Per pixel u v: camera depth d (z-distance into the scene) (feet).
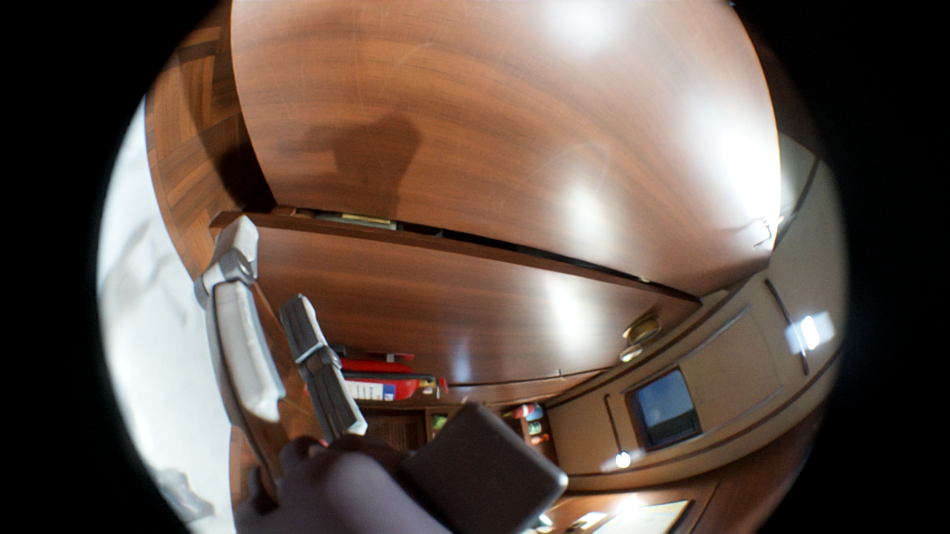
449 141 0.622
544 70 0.391
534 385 3.980
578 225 1.044
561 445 5.522
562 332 2.090
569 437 5.339
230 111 0.456
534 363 2.733
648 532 1.074
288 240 0.856
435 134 0.594
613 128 0.522
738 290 2.064
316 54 0.276
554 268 1.358
